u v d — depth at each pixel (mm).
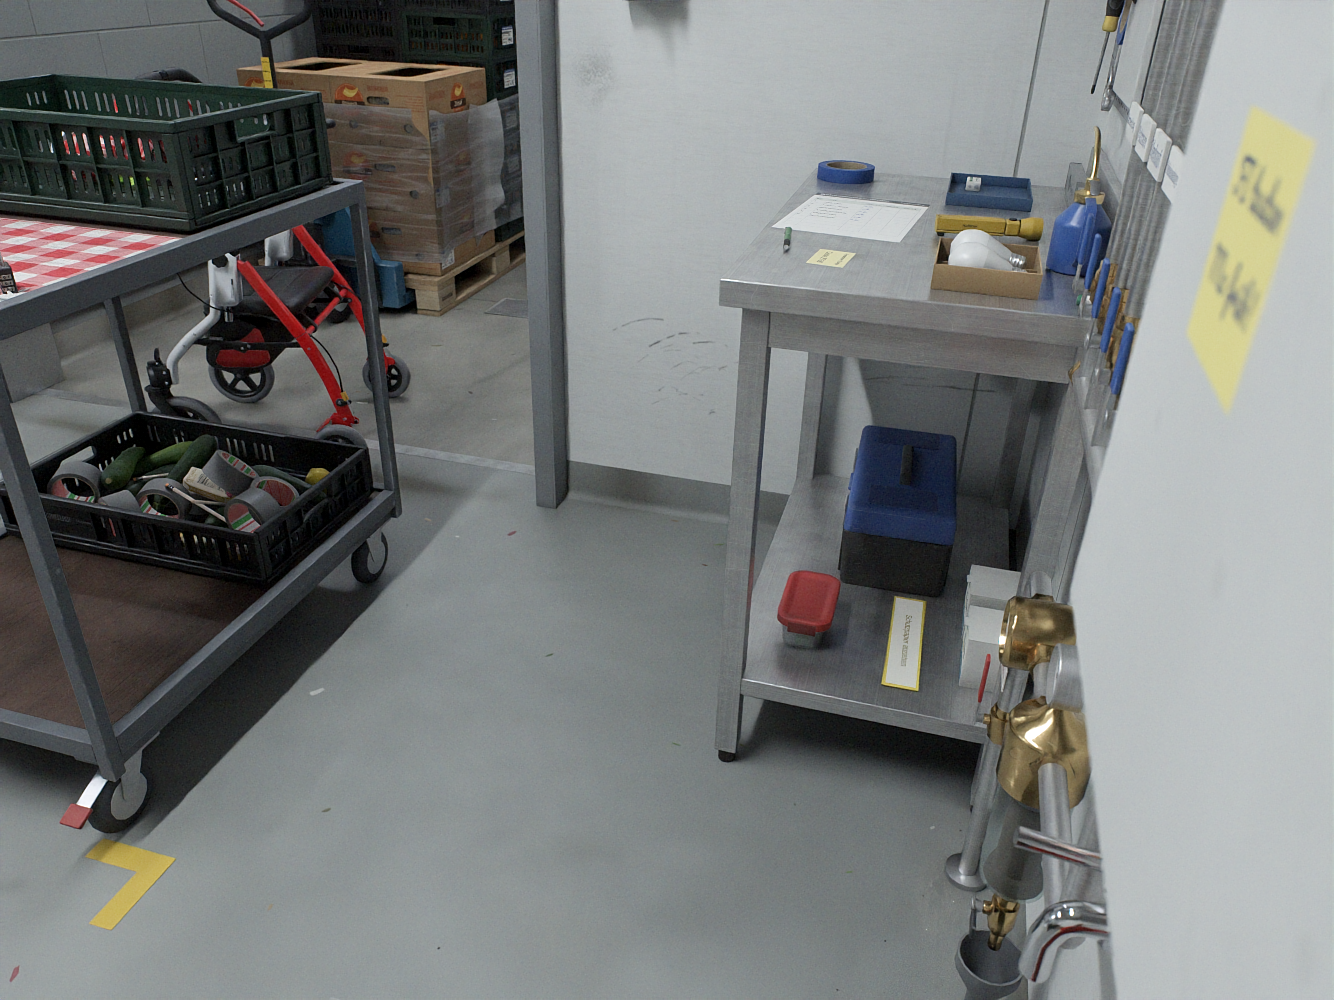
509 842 1656
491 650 2103
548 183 2249
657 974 1451
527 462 2865
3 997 1394
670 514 2622
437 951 1475
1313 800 195
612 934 1508
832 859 1643
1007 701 1434
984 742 1648
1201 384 323
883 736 1903
